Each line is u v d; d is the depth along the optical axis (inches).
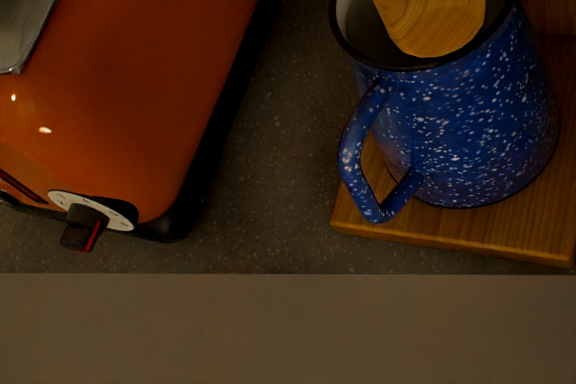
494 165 16.72
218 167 22.14
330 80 22.04
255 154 21.88
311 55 22.65
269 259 20.31
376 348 2.03
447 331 2.15
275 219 20.76
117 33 16.93
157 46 18.15
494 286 2.54
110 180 18.05
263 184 21.36
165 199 19.55
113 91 17.08
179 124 19.35
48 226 23.43
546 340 2.10
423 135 15.91
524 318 2.26
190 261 21.14
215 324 2.19
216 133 21.15
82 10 16.40
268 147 21.82
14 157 17.40
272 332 2.14
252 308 2.32
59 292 2.45
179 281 2.57
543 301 2.40
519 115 15.89
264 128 22.14
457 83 14.64
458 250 18.44
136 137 17.99
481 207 18.19
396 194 17.15
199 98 19.92
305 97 22.10
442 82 14.58
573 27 18.90
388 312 2.30
